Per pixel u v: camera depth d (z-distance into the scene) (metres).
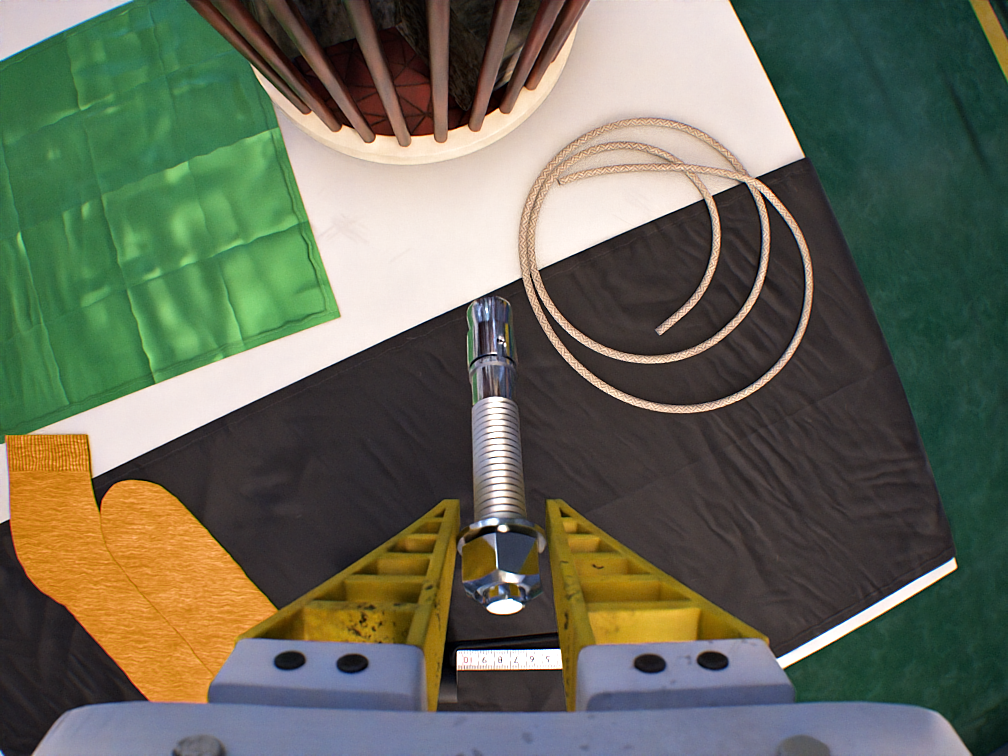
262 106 0.437
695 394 0.455
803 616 0.463
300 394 0.442
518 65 0.345
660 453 0.455
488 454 0.183
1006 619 1.255
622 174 0.451
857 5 1.211
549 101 0.447
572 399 0.451
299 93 0.338
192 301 0.437
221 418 0.440
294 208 0.440
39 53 0.427
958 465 1.239
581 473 0.453
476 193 0.446
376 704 0.091
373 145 0.423
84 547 0.434
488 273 0.448
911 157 1.222
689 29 0.451
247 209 0.438
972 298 1.234
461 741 0.077
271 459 0.442
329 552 0.445
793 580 0.462
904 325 1.227
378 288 0.444
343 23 0.327
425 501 0.448
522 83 0.369
